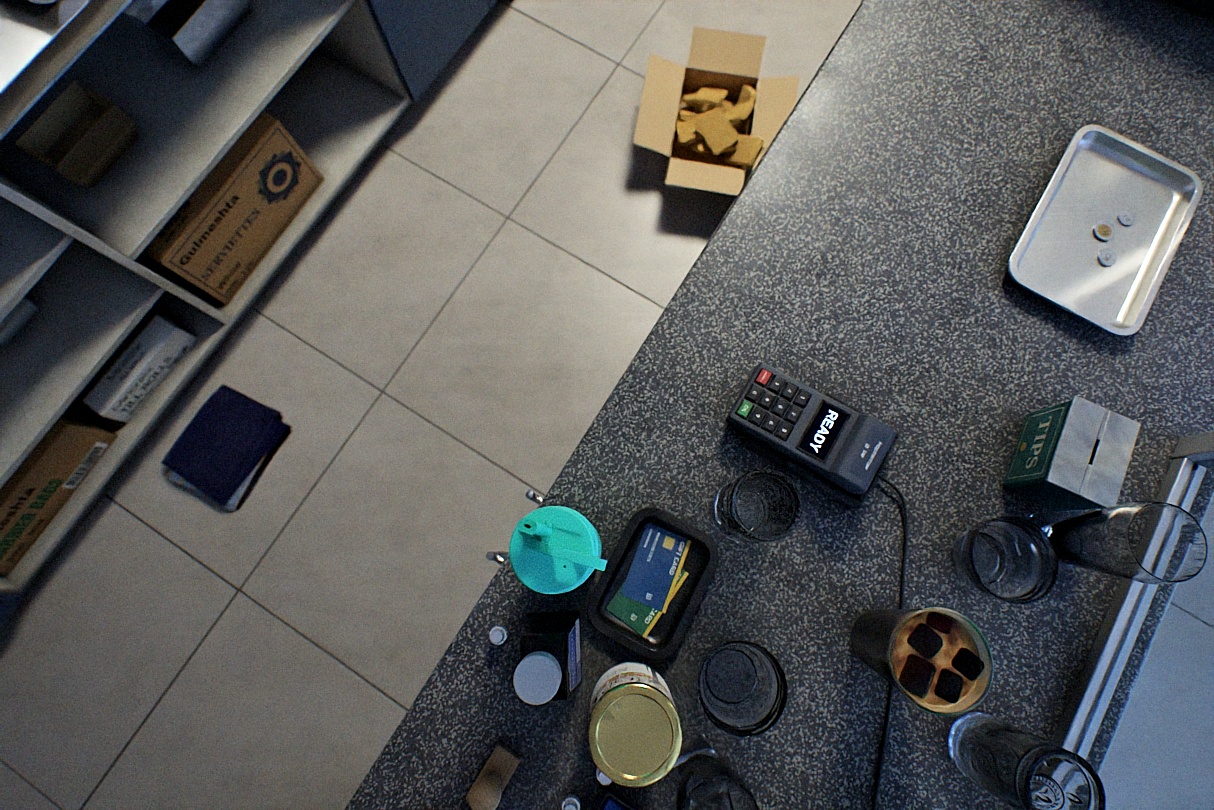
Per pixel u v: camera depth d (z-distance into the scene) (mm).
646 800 711
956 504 783
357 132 1850
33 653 1645
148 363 1606
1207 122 901
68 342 1457
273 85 1468
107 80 1474
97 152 1365
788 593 760
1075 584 761
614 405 813
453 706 735
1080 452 707
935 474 792
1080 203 870
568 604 759
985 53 929
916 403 812
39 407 1423
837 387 817
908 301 843
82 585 1682
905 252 859
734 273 854
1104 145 884
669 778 716
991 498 785
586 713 732
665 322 839
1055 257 853
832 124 904
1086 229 862
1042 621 752
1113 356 824
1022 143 895
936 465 794
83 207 1401
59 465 1536
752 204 876
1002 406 810
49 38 1004
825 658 744
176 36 1383
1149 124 901
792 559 769
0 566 1539
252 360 1819
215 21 1441
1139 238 858
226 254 1637
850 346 830
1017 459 777
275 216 1721
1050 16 943
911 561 768
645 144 1803
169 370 1681
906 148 895
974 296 844
